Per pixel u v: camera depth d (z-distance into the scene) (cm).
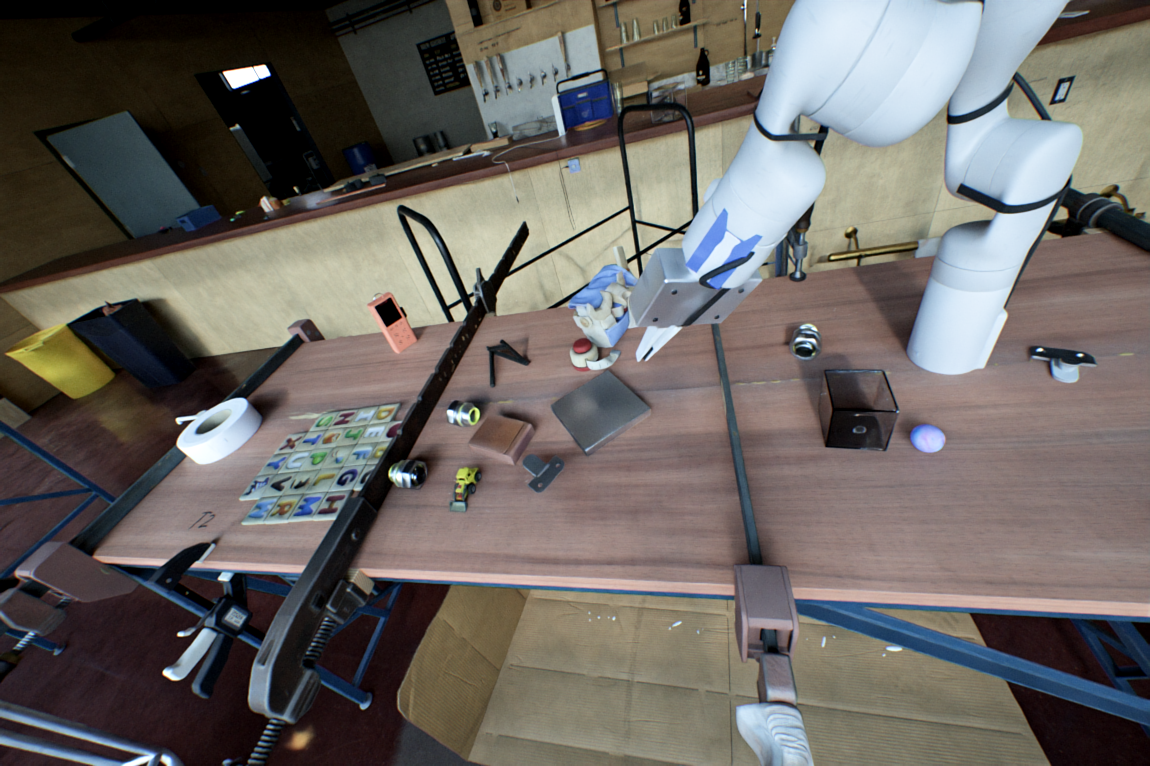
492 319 114.2
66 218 473.1
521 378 90.8
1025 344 65.3
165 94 576.5
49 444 369.0
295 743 145.2
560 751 125.7
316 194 349.7
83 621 209.1
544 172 266.0
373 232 311.8
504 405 85.3
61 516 282.0
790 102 25.0
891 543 48.9
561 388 84.9
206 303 384.5
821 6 22.2
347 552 63.9
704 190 258.1
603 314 84.9
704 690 127.8
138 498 90.6
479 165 271.0
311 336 133.3
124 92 533.0
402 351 113.0
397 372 105.4
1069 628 119.1
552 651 146.6
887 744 110.4
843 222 257.4
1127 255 74.2
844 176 241.8
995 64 41.8
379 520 70.6
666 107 178.4
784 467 59.6
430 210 293.9
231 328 400.3
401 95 941.6
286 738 147.1
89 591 80.8
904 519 50.5
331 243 323.4
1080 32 183.5
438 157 318.8
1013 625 122.5
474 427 82.5
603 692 133.9
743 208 31.8
